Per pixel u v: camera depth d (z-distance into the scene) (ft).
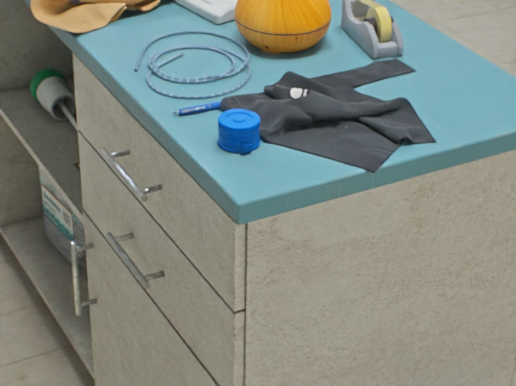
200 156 5.614
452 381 6.646
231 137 5.614
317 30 6.542
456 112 6.061
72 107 8.992
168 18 7.044
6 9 9.082
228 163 5.561
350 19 6.820
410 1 15.347
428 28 6.992
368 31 6.584
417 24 7.040
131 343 7.181
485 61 6.606
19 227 9.947
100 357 7.874
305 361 5.982
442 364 6.531
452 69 6.507
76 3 7.103
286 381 5.982
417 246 5.990
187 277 6.055
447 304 6.315
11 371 8.847
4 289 9.737
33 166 9.839
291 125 5.835
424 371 6.483
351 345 6.094
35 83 9.020
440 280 6.197
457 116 6.023
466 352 6.586
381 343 6.201
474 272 6.300
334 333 5.990
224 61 6.538
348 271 5.831
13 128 8.911
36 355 9.016
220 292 5.699
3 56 9.250
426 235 5.984
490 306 6.500
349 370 6.177
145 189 6.045
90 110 6.847
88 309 8.985
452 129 5.900
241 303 5.600
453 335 6.461
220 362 5.915
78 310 7.591
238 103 6.019
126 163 6.495
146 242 6.501
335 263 5.761
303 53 6.650
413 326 6.263
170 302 6.376
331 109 5.850
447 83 6.353
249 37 6.581
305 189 5.399
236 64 6.507
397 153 5.677
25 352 9.042
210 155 5.624
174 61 6.525
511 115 6.044
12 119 8.978
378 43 6.609
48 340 9.173
